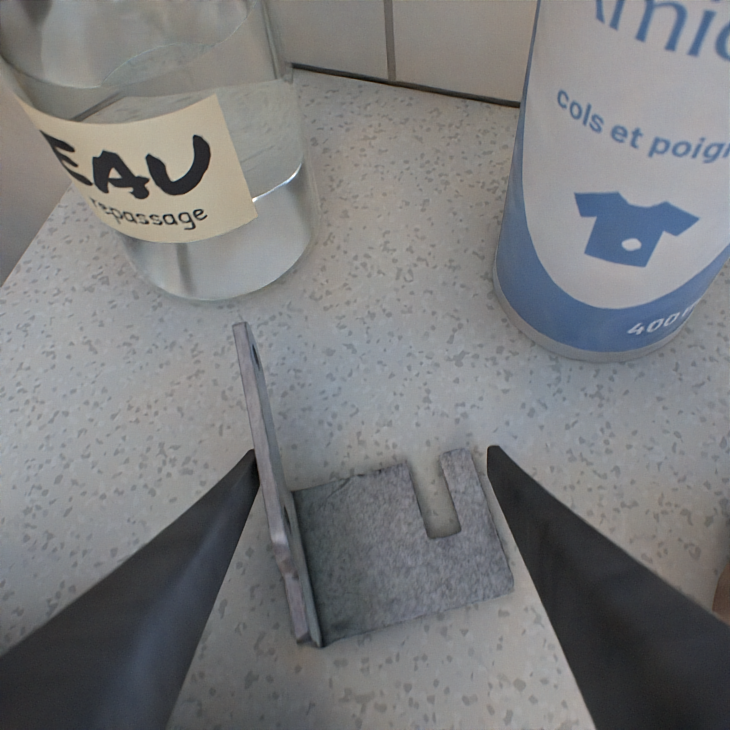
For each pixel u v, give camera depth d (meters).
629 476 0.196
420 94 0.273
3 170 0.466
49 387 0.225
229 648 0.184
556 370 0.213
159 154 0.166
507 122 0.262
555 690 0.173
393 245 0.240
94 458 0.212
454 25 0.244
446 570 0.184
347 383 0.217
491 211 0.243
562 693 0.173
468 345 0.220
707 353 0.212
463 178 0.251
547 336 0.211
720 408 0.203
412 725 0.172
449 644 0.180
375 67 0.273
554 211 0.166
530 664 0.176
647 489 0.194
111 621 0.099
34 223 0.524
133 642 0.095
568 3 0.125
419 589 0.183
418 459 0.204
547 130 0.151
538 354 0.216
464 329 0.222
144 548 0.125
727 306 0.219
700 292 0.188
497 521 0.193
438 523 0.194
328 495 0.196
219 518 0.143
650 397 0.207
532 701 0.172
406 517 0.192
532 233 0.181
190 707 0.178
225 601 0.189
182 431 0.214
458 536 0.188
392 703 0.175
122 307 0.237
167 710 0.103
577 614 0.109
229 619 0.187
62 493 0.207
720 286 0.222
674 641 0.091
